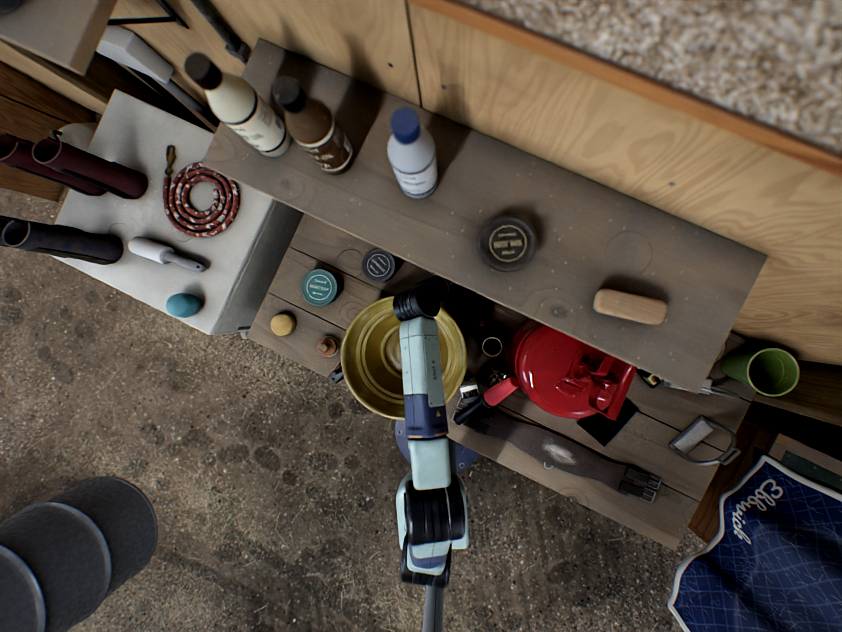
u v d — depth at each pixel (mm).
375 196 545
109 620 1964
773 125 296
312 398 1886
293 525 1890
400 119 371
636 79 307
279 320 978
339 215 549
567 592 1783
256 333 1015
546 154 512
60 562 1500
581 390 734
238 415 1916
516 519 1804
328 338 972
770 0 216
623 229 518
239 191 985
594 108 381
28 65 1265
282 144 535
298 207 554
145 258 1004
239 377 1917
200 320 991
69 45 454
